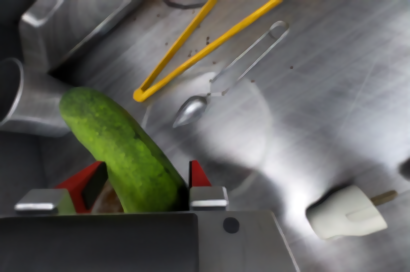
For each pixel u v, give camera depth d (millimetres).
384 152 176
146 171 123
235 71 244
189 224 58
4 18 433
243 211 79
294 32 227
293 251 186
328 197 170
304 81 213
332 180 186
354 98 193
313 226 164
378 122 182
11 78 307
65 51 381
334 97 199
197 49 272
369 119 185
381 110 183
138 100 277
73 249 50
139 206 115
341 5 214
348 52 203
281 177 202
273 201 200
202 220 75
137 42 317
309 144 199
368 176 177
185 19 290
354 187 157
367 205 144
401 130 175
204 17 268
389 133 177
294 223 190
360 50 199
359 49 200
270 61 231
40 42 417
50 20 424
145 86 282
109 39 343
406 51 185
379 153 177
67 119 144
